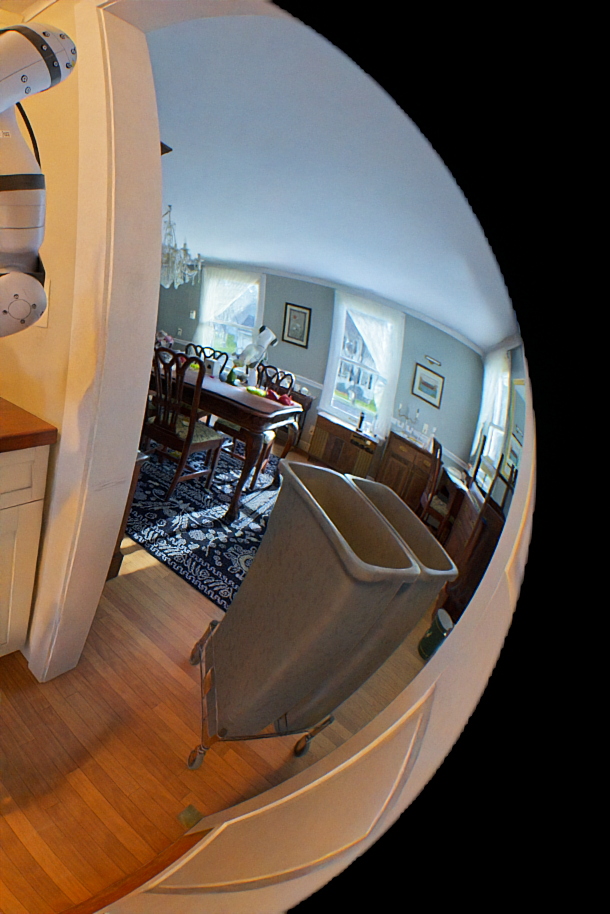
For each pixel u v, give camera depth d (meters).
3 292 0.357
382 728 0.136
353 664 0.435
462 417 1.056
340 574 0.412
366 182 0.496
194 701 0.932
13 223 0.307
